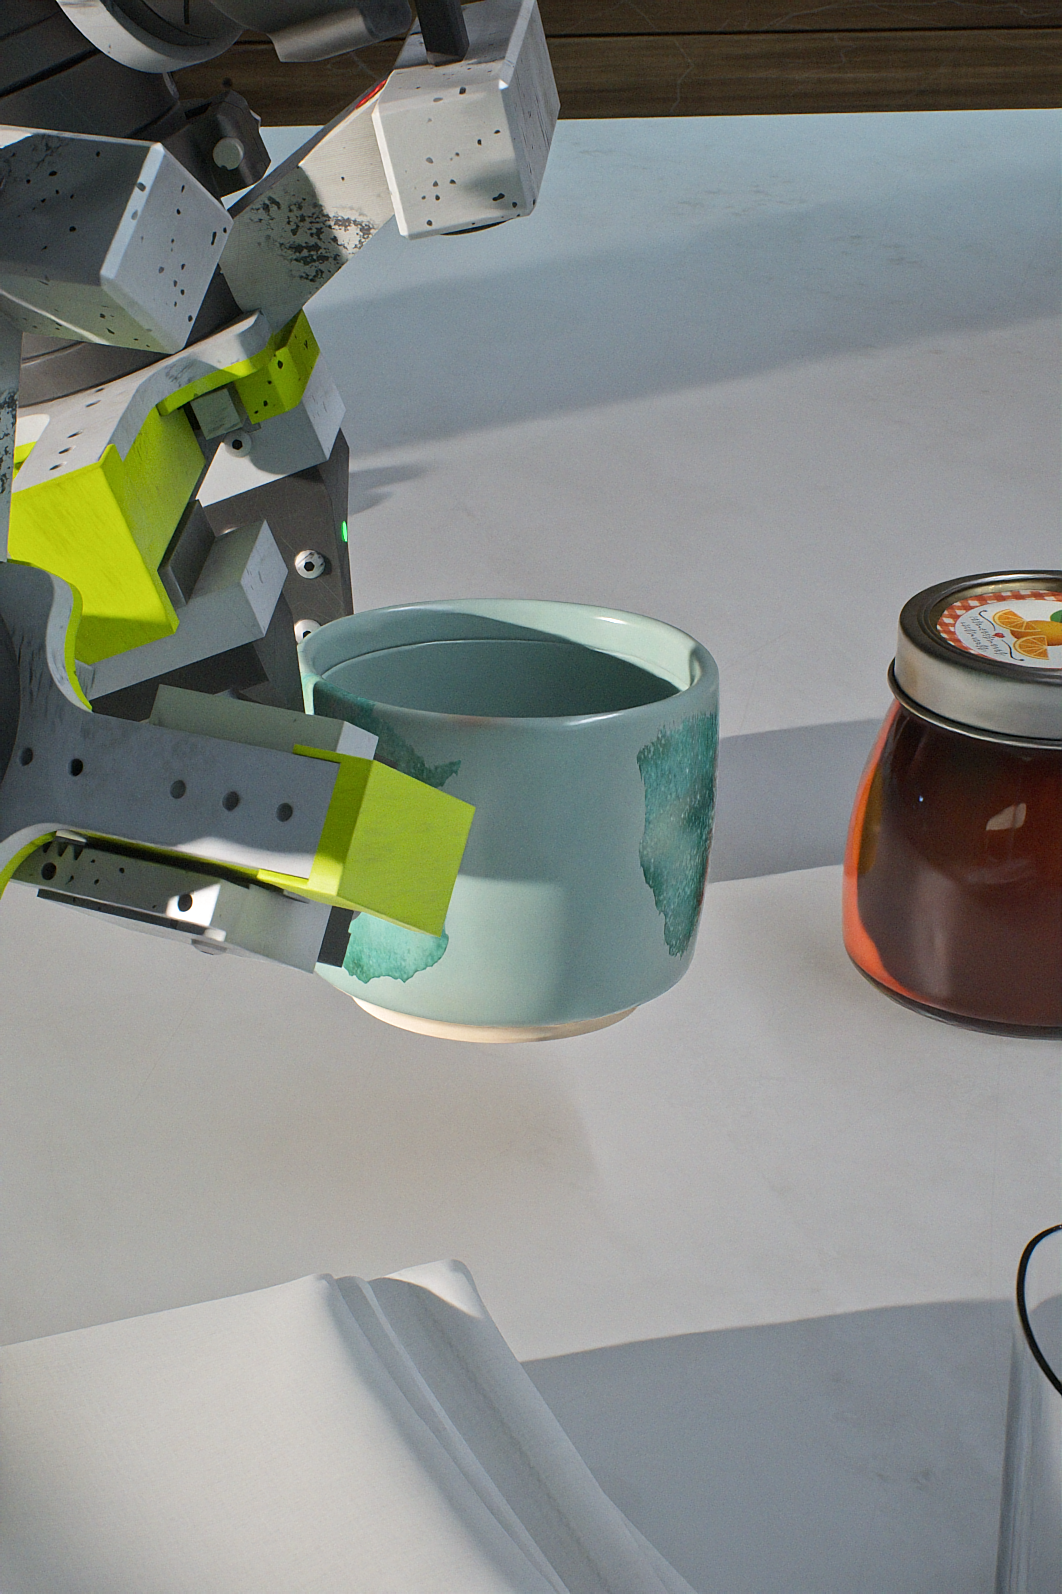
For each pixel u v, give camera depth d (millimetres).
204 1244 792
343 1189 813
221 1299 722
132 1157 824
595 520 1178
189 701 663
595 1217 804
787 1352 758
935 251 1442
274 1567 600
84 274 610
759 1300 775
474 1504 608
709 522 1178
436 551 1153
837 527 1175
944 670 859
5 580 645
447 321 1357
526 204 717
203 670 722
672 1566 694
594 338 1341
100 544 694
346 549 841
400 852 615
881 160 1557
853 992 897
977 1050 872
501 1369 686
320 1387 656
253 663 721
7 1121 838
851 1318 770
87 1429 669
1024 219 1483
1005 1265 788
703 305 1377
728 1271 785
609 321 1359
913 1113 846
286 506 825
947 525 1178
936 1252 793
